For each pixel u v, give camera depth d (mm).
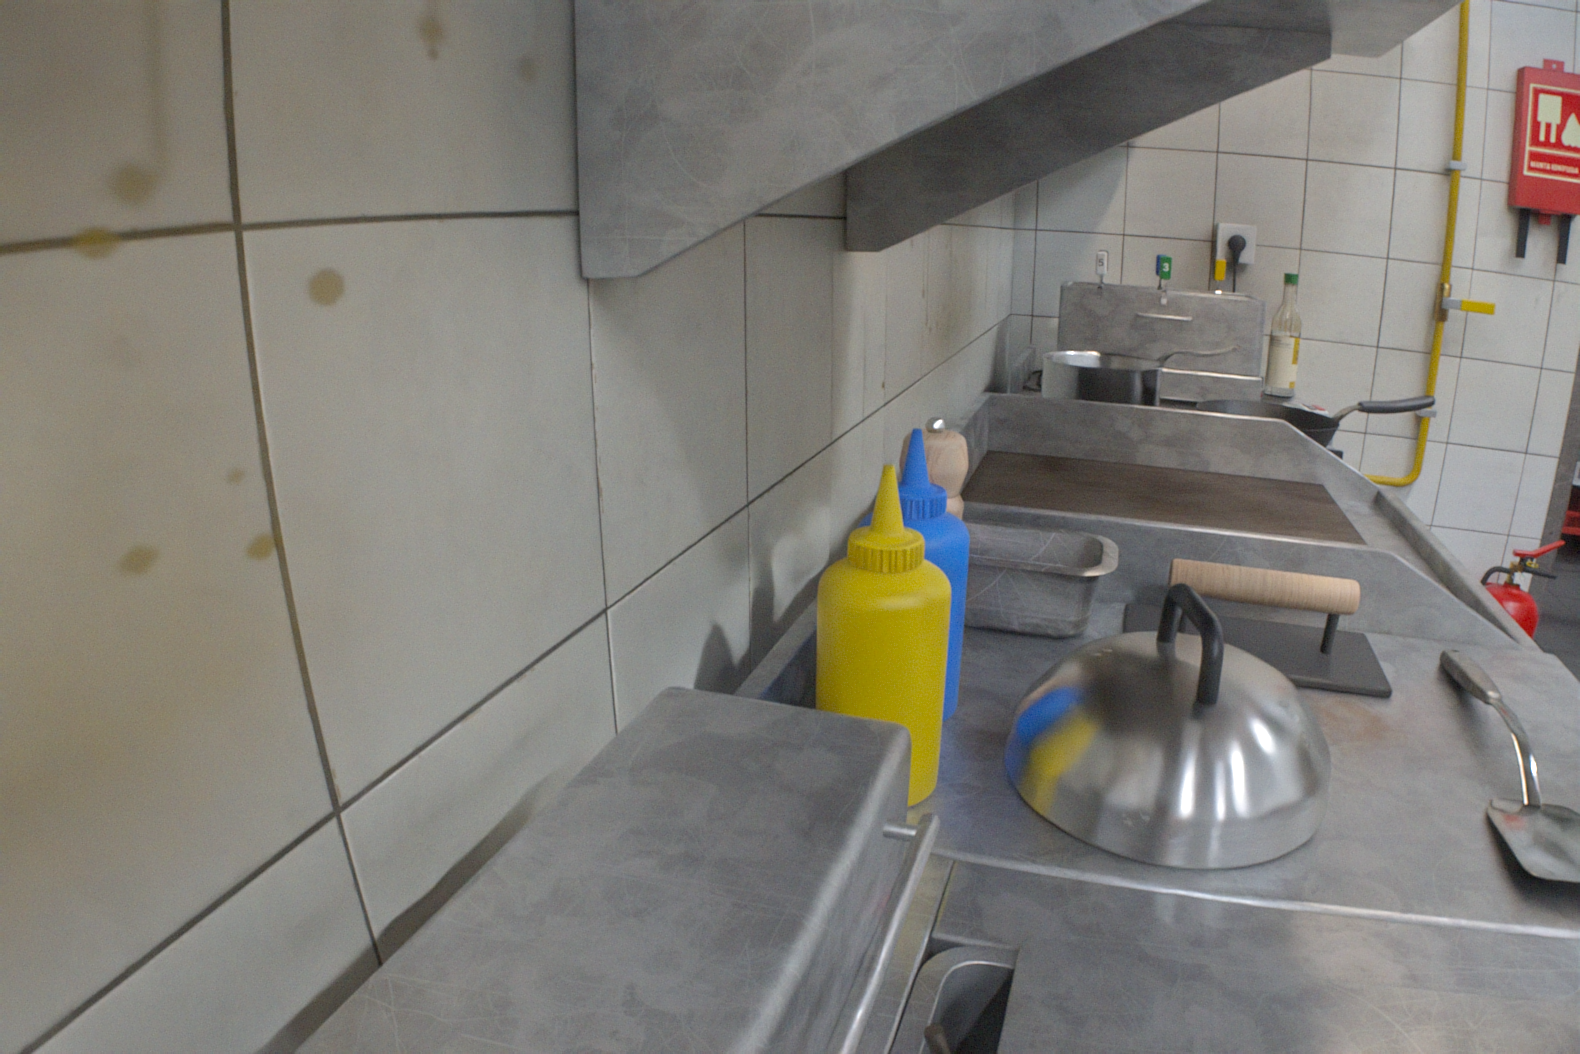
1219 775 454
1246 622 736
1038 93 705
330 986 308
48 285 189
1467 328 1771
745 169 374
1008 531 792
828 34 344
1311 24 592
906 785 374
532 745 431
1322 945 393
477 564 377
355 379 298
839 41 343
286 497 276
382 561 322
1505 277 1705
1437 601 705
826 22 342
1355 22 565
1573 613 2894
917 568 492
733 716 381
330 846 307
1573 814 461
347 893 317
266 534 269
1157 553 781
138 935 230
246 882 271
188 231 226
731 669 669
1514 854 423
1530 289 1691
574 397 432
